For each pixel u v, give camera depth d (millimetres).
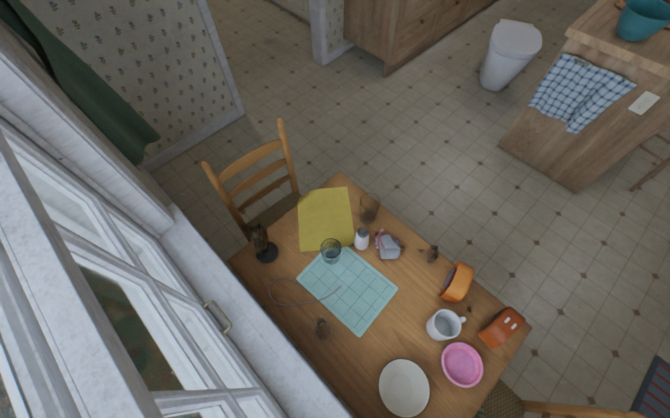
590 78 1618
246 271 1114
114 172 743
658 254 1911
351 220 1216
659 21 1378
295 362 795
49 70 1236
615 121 1706
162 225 965
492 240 1969
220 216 2076
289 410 743
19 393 273
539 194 2143
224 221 2057
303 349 983
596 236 1977
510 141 2258
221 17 3326
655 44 1496
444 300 1056
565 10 3336
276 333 831
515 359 1622
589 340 1666
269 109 2597
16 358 282
